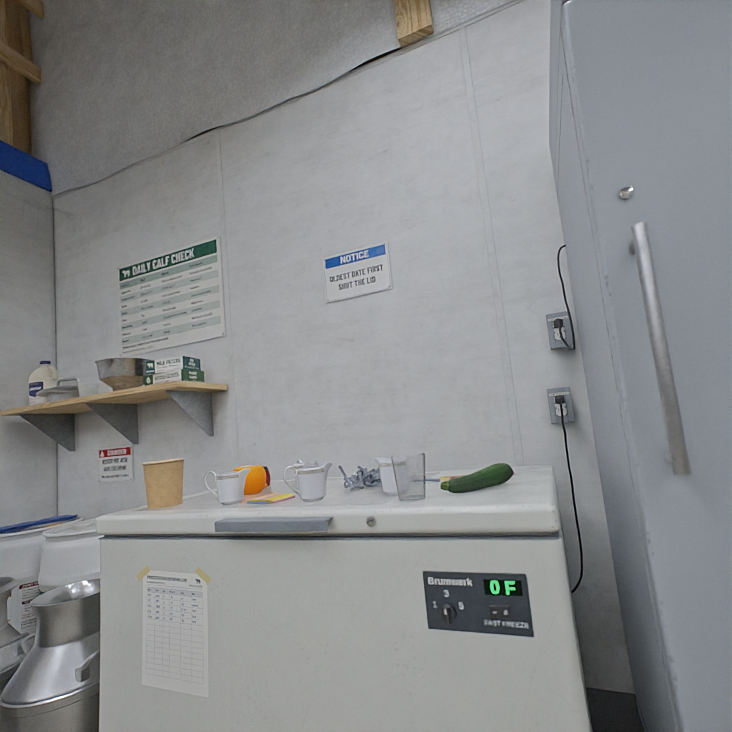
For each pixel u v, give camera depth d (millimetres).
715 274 701
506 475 1040
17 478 2219
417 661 861
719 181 709
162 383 1746
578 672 766
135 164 2332
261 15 2016
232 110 2086
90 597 1374
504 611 799
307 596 962
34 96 2625
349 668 913
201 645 1057
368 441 1723
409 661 867
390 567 896
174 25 2239
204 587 1067
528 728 780
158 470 1250
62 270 2498
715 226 706
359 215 1809
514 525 806
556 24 924
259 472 1357
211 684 1039
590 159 783
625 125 766
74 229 2483
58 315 2483
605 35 789
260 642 998
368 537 925
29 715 1238
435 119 1713
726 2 726
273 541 1004
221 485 1174
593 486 1416
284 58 1979
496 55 1639
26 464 2263
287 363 1889
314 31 1911
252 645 1005
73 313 2437
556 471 1461
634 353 736
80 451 2336
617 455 902
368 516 915
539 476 1142
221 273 2055
